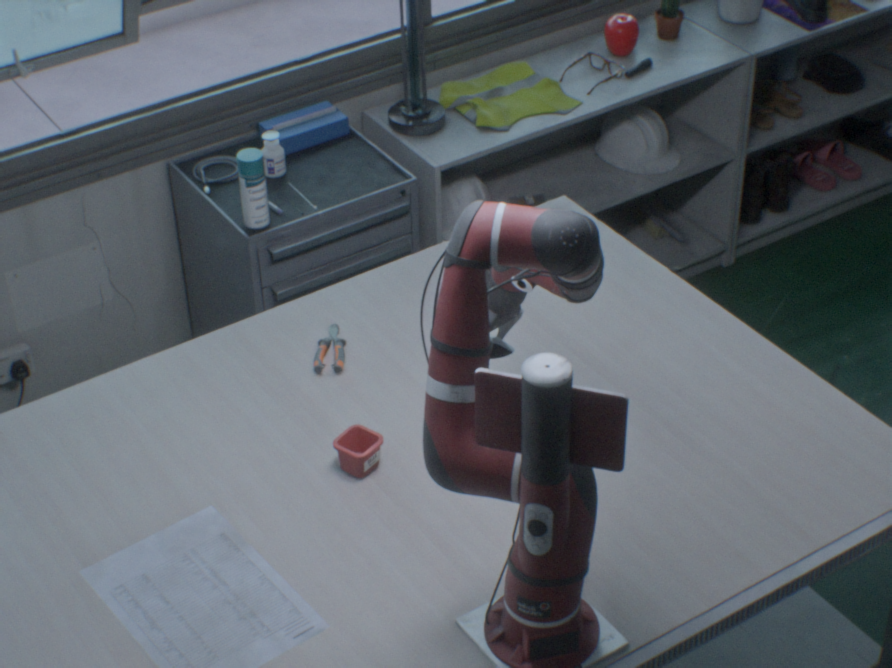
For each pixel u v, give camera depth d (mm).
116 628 2970
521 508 2714
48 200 4199
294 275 4153
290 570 3076
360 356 3600
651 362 3554
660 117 4950
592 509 2757
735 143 4977
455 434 2767
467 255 2675
